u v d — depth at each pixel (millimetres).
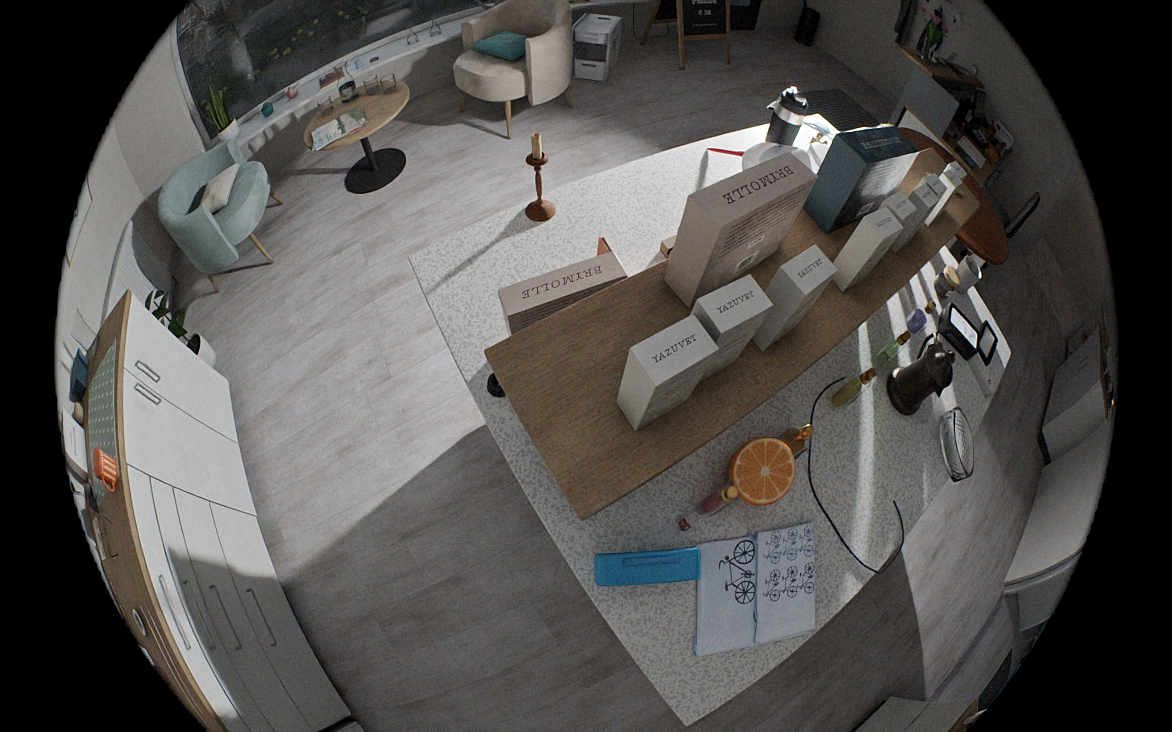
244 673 619
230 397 1569
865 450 660
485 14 1911
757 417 684
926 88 1357
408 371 1665
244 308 1770
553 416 446
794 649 519
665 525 612
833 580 566
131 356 756
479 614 1301
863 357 736
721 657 522
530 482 634
